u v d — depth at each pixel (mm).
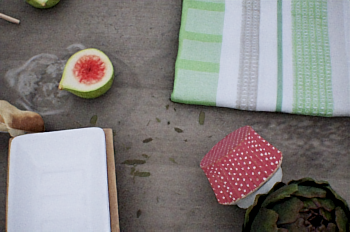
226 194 449
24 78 572
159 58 582
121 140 527
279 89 536
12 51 594
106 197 440
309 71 548
